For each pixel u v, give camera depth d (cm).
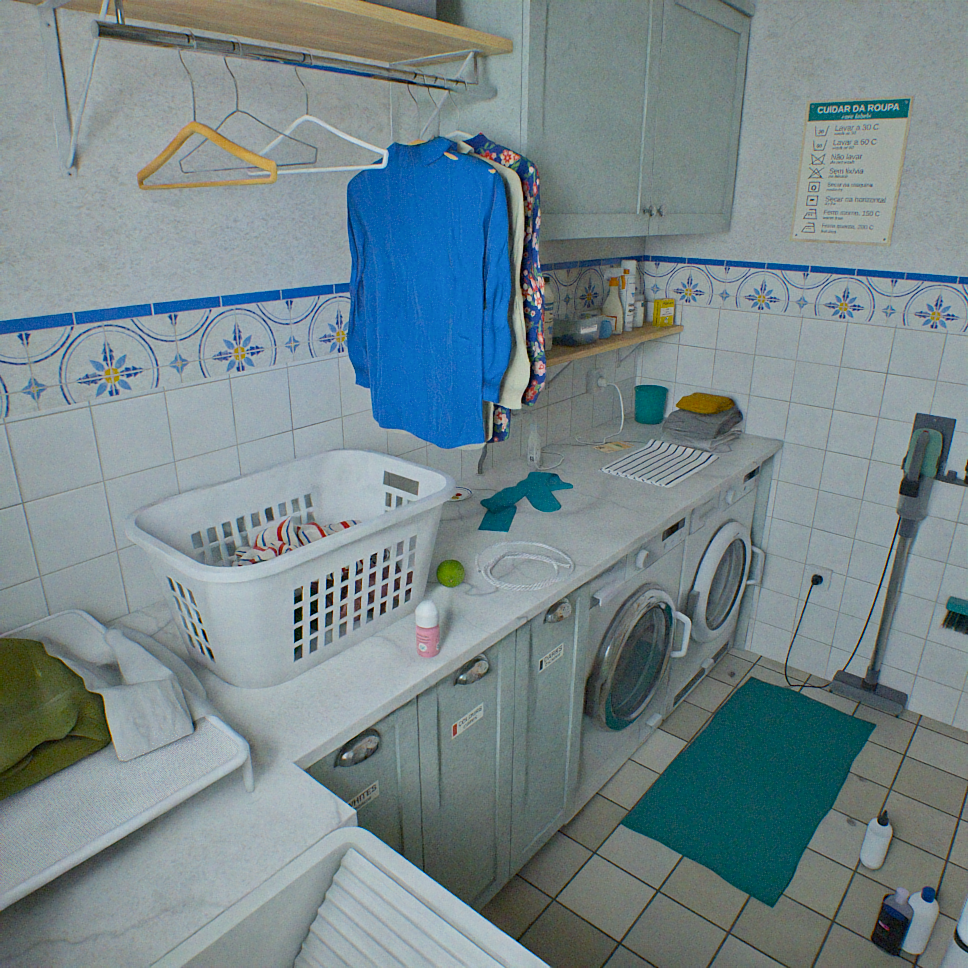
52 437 131.5
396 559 140.8
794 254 246.4
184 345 147.1
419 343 163.3
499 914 185.6
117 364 137.6
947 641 246.7
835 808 218.3
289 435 172.6
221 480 161.3
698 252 267.9
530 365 159.4
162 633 144.2
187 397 150.4
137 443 144.4
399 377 169.4
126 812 90.0
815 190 235.8
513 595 159.5
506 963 81.5
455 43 148.1
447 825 155.6
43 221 122.5
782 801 220.5
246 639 121.1
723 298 265.8
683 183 222.6
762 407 267.5
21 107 115.6
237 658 123.6
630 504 208.1
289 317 164.8
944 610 244.7
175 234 140.9
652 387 289.4
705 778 230.1
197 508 142.6
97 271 131.4
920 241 221.1
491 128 166.1
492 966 82.4
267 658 124.5
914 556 246.6
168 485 151.7
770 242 250.4
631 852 204.1
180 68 133.6
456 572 159.4
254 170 150.4
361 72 132.0
